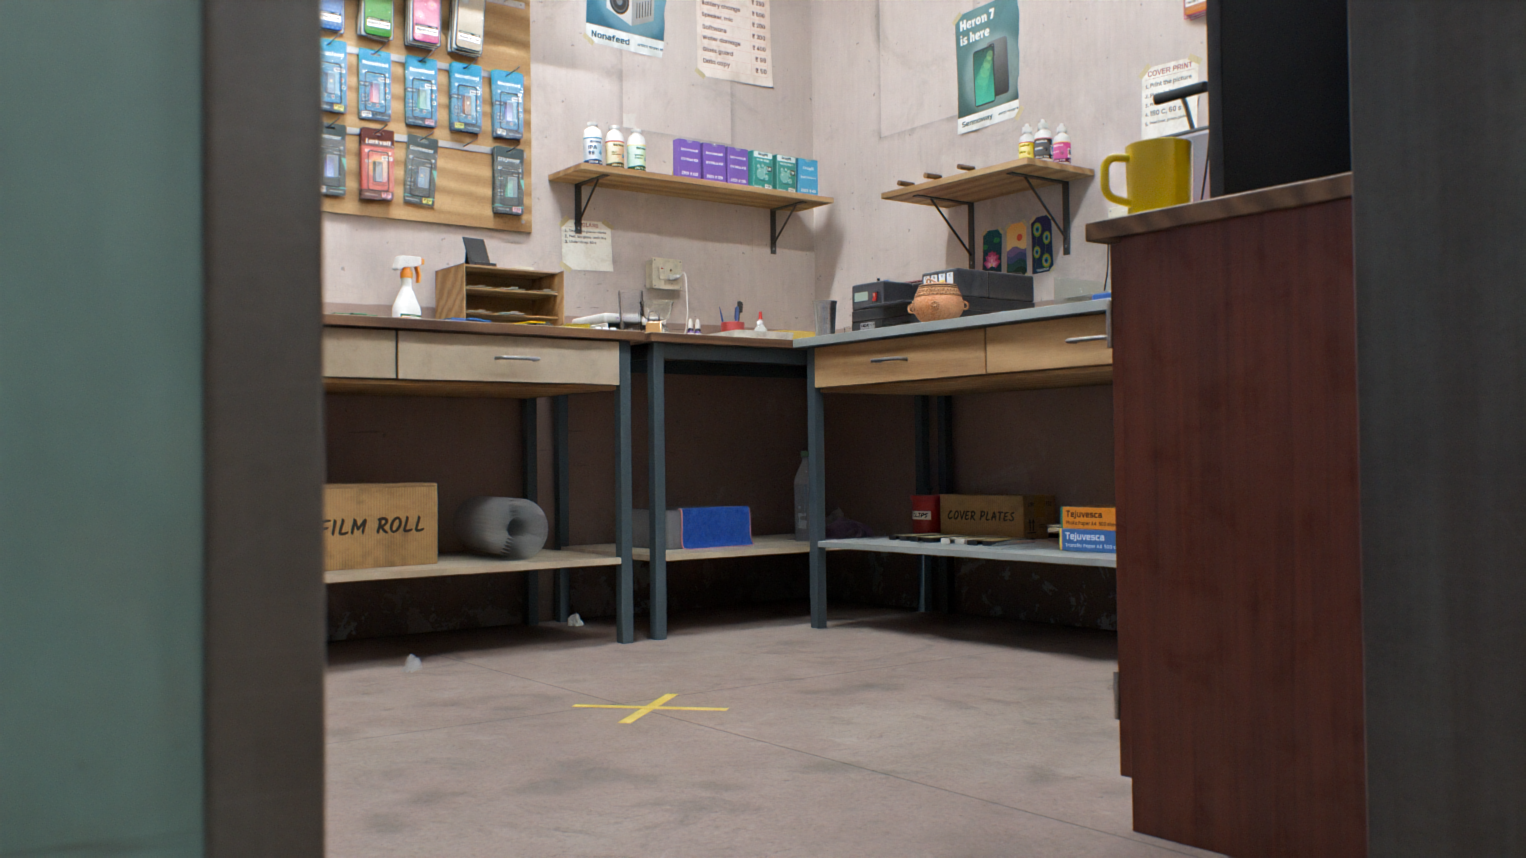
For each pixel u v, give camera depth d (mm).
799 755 2100
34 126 363
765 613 4064
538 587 3925
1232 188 1592
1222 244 1554
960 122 4024
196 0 389
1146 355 1639
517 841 1641
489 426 3846
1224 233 1552
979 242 3967
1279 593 1494
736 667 3006
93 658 368
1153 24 3477
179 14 386
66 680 364
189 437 385
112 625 371
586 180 3973
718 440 4325
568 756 2114
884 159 4303
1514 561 920
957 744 2167
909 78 4212
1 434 357
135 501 376
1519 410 918
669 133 4243
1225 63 1601
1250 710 1523
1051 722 2337
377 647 3412
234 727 386
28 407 361
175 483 382
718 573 4310
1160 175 1646
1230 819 1543
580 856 1575
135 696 374
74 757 365
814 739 2219
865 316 3768
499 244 3880
